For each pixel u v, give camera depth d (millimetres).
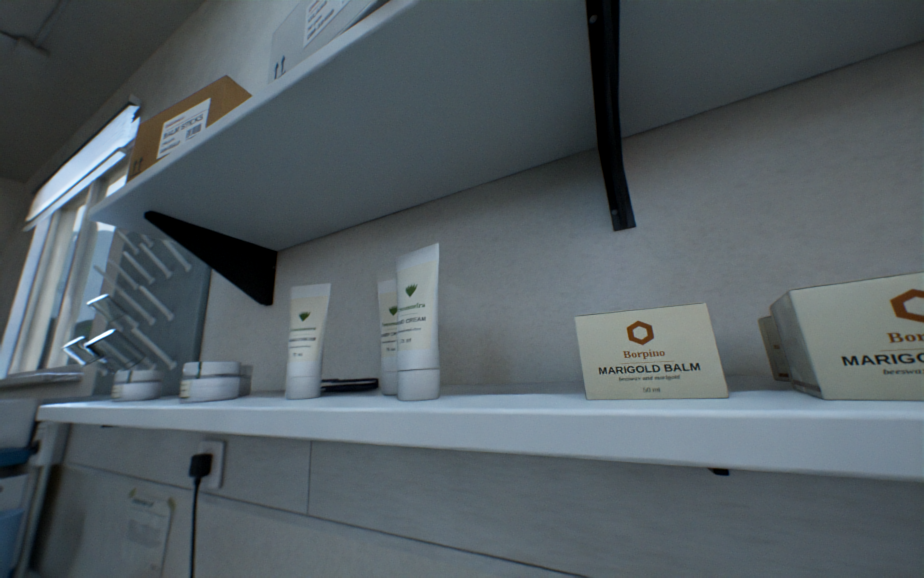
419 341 244
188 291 873
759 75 346
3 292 2056
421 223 570
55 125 1929
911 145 308
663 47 309
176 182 477
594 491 334
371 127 391
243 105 367
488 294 483
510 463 378
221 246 651
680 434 129
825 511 259
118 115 1450
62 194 1642
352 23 296
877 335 129
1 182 2355
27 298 1915
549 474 357
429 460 426
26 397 1416
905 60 321
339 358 597
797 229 334
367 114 371
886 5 282
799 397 148
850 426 108
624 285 399
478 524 382
